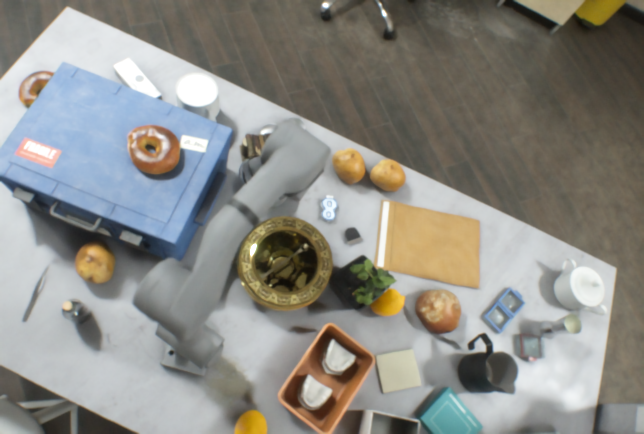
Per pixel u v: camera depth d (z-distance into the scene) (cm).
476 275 110.4
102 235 96.4
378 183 110.8
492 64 257.6
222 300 96.7
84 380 85.9
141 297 48.1
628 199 242.9
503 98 249.9
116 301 92.3
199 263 47.3
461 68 251.5
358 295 93.5
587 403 105.1
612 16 300.1
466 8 270.2
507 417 100.1
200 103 100.9
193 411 88.0
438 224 113.2
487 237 115.8
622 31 296.4
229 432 87.9
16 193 81.5
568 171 240.7
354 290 95.8
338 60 235.8
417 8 261.5
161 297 47.9
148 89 107.8
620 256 228.0
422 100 237.7
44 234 94.0
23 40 203.2
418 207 114.4
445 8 266.4
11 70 105.6
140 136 86.1
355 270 93.6
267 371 93.4
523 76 259.4
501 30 269.6
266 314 97.5
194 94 101.5
